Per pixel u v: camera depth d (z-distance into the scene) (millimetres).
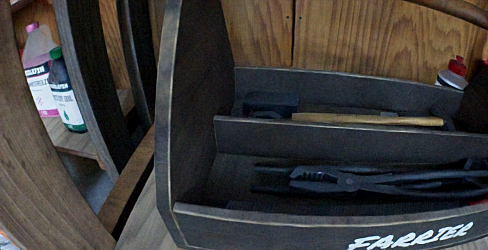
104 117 437
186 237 221
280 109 415
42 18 570
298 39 565
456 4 181
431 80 563
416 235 188
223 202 275
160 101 191
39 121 138
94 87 398
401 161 321
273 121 312
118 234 282
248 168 328
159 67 190
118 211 295
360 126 303
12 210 101
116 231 278
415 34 504
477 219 173
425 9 460
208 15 260
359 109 443
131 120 604
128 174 353
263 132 320
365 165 326
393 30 511
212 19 276
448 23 462
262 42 580
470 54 489
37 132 136
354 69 587
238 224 193
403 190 253
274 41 575
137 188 343
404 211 242
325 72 415
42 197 137
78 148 472
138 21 517
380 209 250
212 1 267
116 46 621
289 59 597
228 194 293
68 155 620
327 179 287
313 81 426
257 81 439
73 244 166
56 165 158
